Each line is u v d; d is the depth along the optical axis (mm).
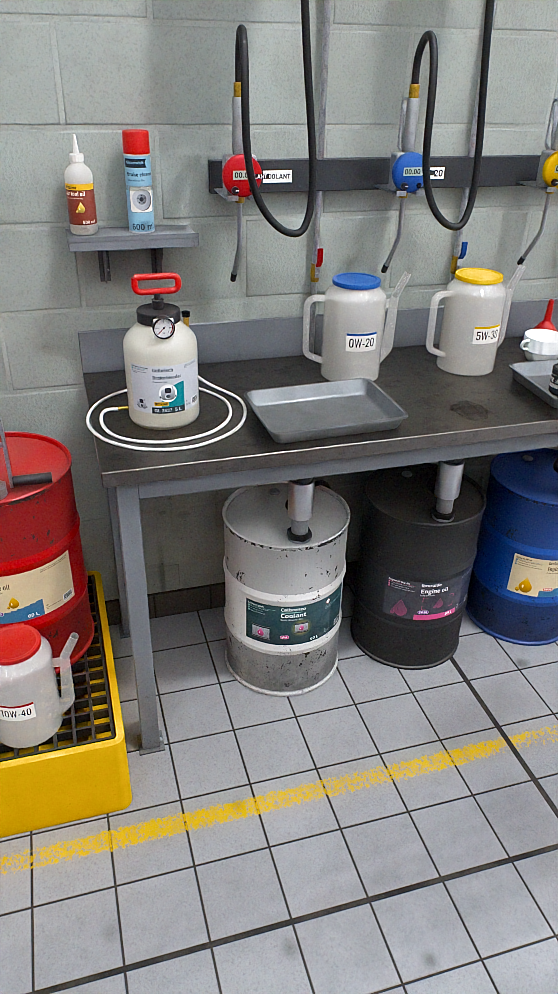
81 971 1666
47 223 1929
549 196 2124
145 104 1853
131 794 2026
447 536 2217
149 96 1846
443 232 2247
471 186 1975
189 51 1822
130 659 2498
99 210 1946
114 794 1970
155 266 2055
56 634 2024
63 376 2142
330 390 2020
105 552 2484
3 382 2103
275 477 1825
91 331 2076
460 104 2069
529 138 2174
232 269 2123
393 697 2383
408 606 2353
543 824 2008
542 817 2026
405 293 2314
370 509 2303
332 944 1729
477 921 1782
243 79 1626
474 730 2276
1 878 1844
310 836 1963
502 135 2147
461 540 2249
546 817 2026
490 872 1888
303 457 1780
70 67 1770
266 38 1854
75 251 1828
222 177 1834
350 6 1871
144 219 1902
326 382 2014
